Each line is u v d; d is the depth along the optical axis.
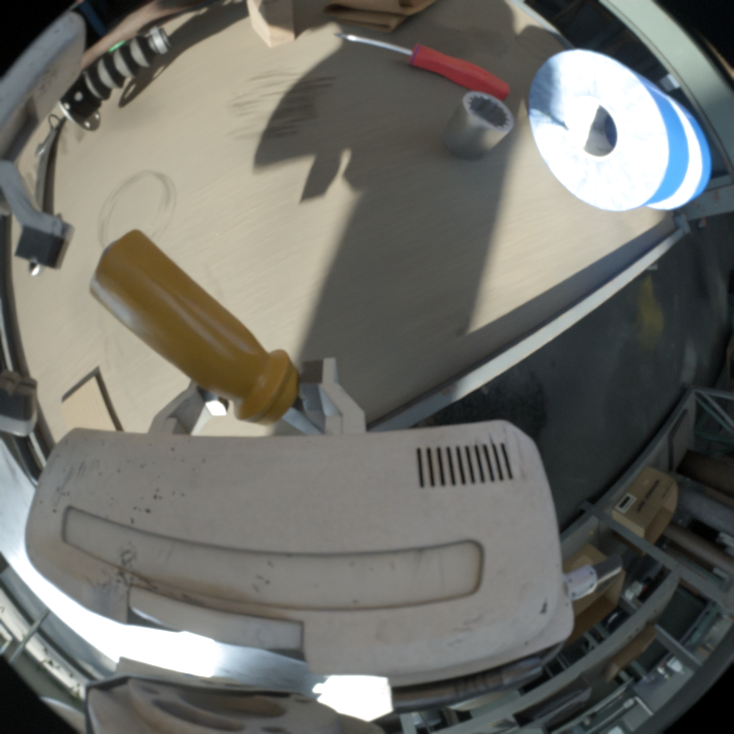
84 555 0.050
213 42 0.143
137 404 0.180
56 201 0.142
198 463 0.083
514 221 0.202
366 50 0.169
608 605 0.721
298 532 0.069
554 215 0.206
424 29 0.169
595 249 0.215
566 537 0.876
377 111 0.180
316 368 0.128
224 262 0.180
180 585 0.055
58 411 0.167
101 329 0.169
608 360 0.922
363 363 0.198
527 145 0.197
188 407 0.116
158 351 0.092
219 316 0.102
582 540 0.892
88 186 0.149
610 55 0.407
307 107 0.172
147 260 0.079
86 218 0.154
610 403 0.945
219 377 0.102
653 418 1.014
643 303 0.935
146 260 0.079
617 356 0.929
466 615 0.051
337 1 0.127
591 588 0.058
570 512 0.976
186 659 0.206
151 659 0.200
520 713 0.346
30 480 0.162
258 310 0.186
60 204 0.144
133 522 0.064
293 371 0.122
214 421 0.189
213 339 0.097
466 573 0.062
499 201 0.199
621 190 0.143
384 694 0.250
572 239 0.211
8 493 0.150
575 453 0.940
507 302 0.207
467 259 0.200
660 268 0.944
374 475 0.082
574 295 0.215
